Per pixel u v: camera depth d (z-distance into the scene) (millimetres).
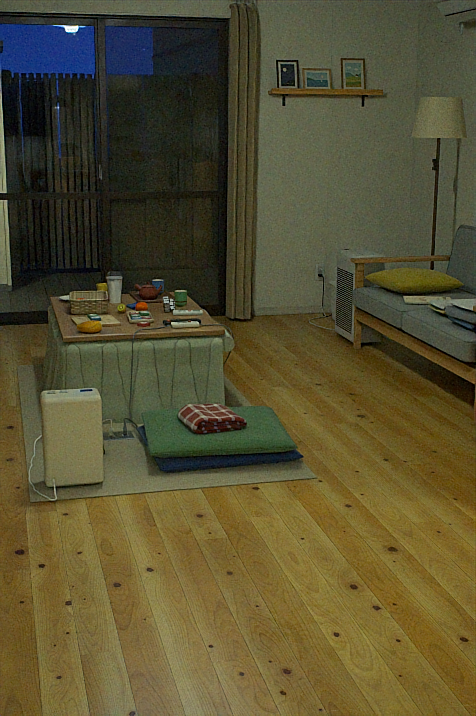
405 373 5364
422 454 4061
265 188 6735
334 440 4234
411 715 2275
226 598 2830
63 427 3573
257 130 6626
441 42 6109
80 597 2832
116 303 5143
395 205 6993
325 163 6795
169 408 4496
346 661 2502
